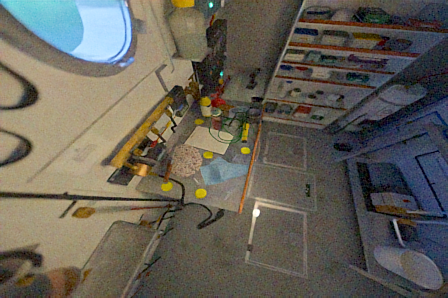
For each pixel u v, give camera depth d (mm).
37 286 287
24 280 276
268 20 1183
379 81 1251
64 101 339
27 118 282
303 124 1975
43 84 298
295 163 1679
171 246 1222
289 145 1823
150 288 1076
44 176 335
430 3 929
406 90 1277
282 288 1080
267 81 1741
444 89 1238
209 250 1208
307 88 1716
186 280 1102
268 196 1460
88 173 435
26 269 355
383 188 1219
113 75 433
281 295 1059
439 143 843
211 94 1191
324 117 1867
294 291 1072
